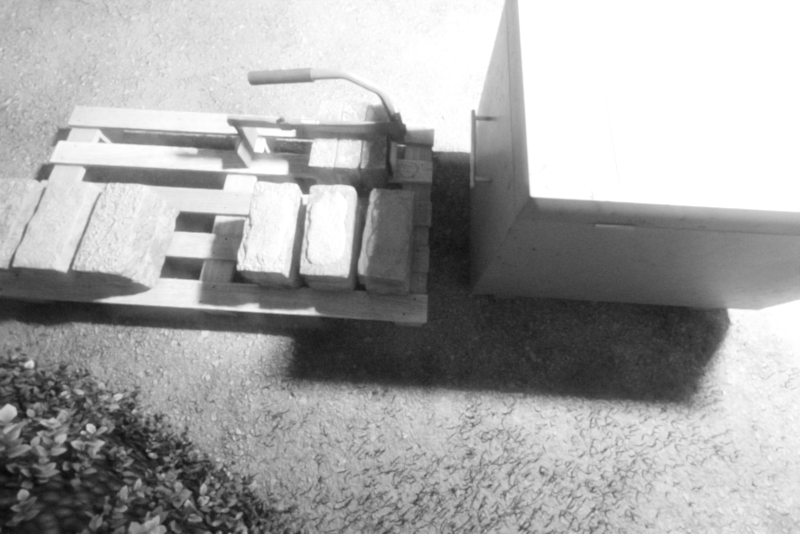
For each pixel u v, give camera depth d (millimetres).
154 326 1029
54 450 513
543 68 594
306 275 815
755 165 531
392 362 996
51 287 951
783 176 523
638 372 989
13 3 1475
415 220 1020
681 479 884
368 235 840
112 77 1341
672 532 864
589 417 950
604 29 622
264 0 1484
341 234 834
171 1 1481
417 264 975
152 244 924
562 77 587
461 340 1017
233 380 979
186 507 549
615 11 637
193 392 969
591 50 607
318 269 811
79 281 957
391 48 1395
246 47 1394
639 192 515
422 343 1013
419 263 976
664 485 898
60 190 891
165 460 732
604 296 938
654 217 544
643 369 992
